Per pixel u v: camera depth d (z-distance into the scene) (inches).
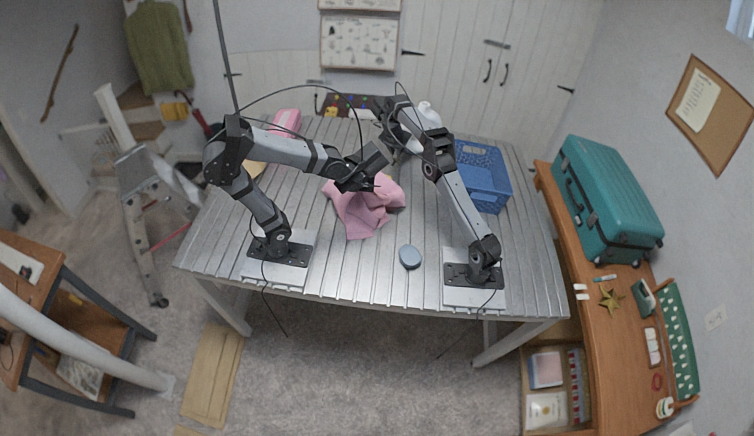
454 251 33.63
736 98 10.53
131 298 59.31
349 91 68.54
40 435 29.20
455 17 49.68
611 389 22.17
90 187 80.43
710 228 19.64
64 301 46.73
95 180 82.16
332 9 51.82
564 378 43.51
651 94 30.69
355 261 33.33
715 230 18.54
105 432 37.29
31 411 32.27
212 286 39.55
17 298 16.90
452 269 31.66
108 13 62.55
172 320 57.10
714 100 15.42
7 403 29.34
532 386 42.57
